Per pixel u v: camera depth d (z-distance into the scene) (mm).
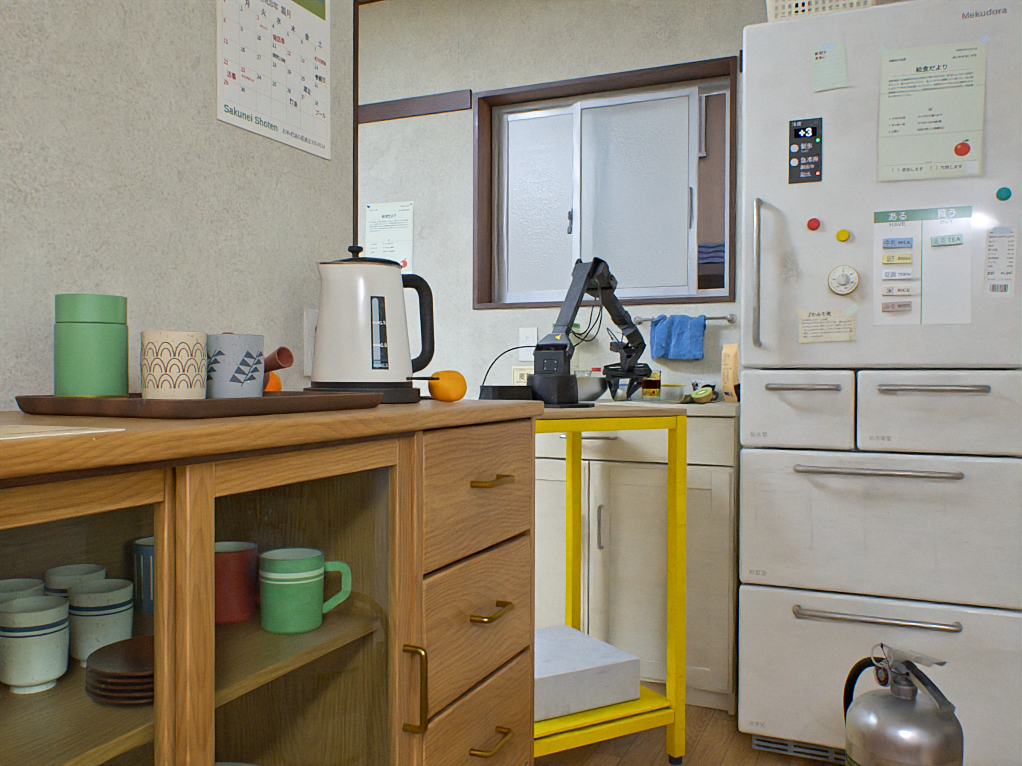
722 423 2426
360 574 1155
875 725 1413
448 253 3272
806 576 2093
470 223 3233
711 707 2486
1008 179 1913
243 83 1417
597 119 3151
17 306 1059
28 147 1071
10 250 1050
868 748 1417
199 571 779
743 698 2156
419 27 3314
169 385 885
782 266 2107
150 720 798
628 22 2981
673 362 2929
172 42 1282
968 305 1946
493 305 3187
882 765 1399
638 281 3095
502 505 1365
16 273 1058
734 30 2837
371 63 3403
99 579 1029
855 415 2106
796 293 2095
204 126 1343
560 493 2624
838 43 2049
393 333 1327
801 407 2094
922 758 1374
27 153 1070
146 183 1240
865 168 2030
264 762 1223
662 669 2499
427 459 1144
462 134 3244
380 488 1141
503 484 1290
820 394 2076
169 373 884
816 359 2078
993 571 1932
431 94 3295
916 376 1991
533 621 1489
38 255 1085
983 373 1937
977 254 1939
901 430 2005
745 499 2149
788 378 2105
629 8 2979
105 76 1174
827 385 2029
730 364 2659
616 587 2556
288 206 1530
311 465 929
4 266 1043
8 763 710
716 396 2721
